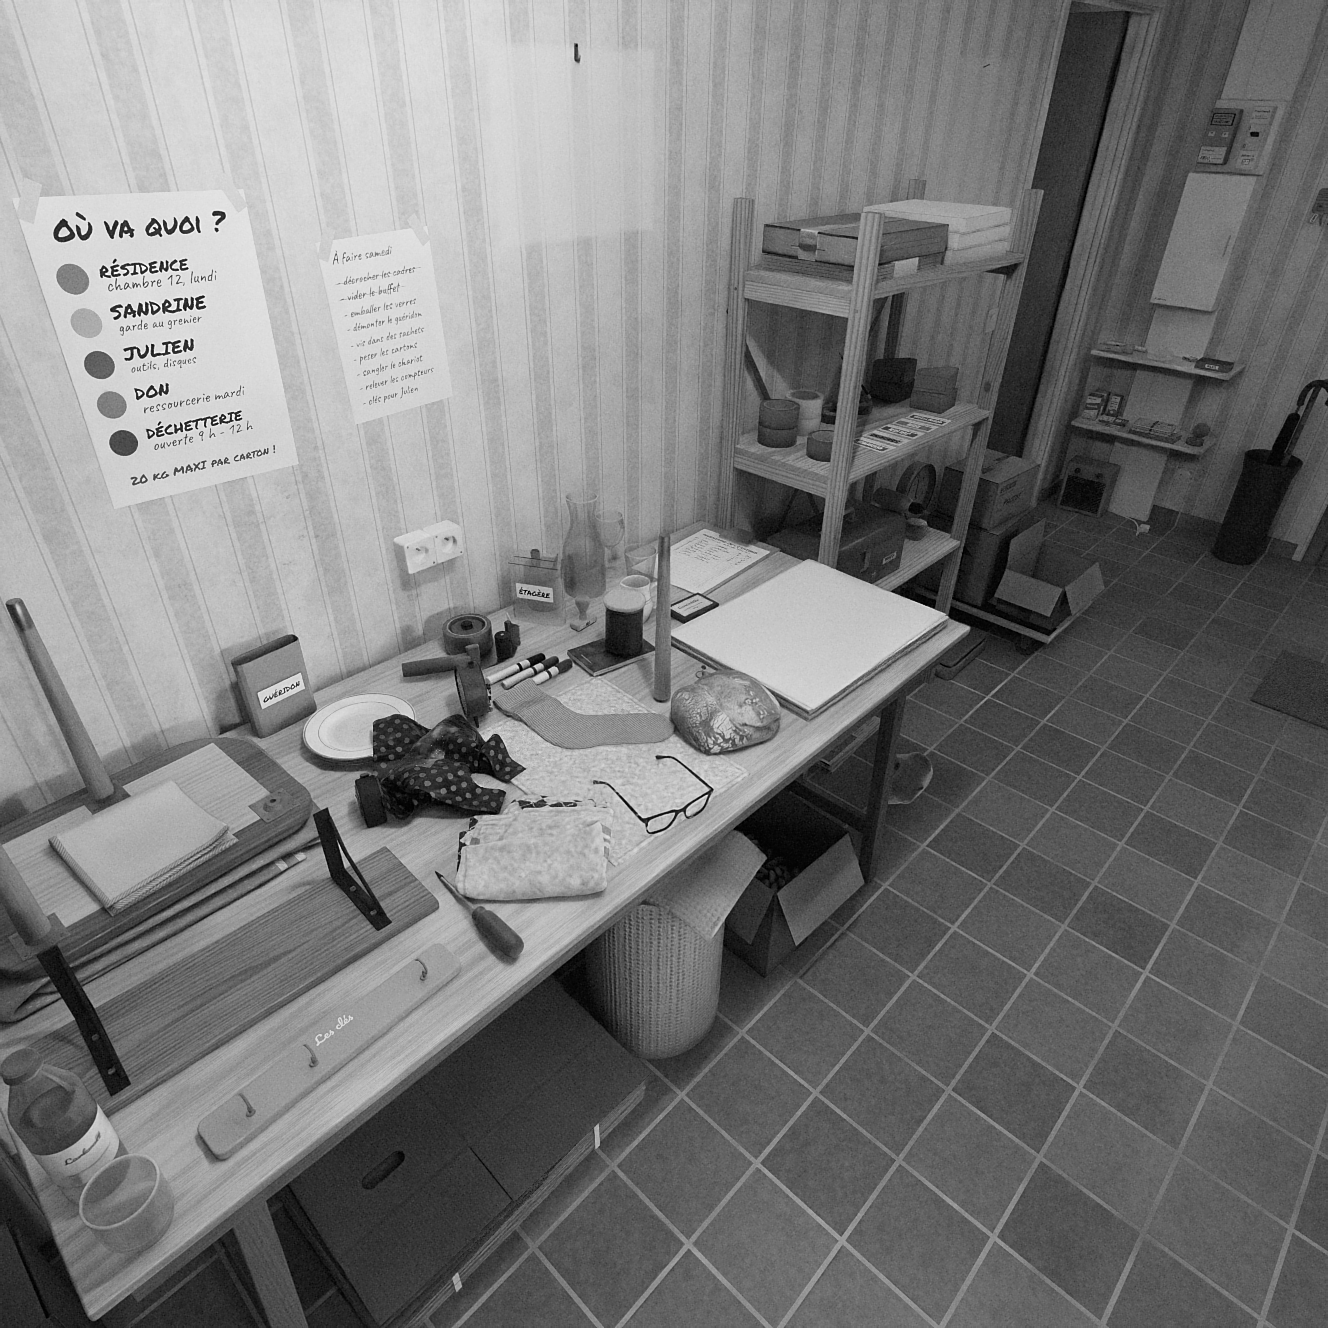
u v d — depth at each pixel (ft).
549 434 6.177
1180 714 9.651
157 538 4.514
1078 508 14.136
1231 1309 4.917
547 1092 5.550
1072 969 6.830
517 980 3.764
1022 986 6.696
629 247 6.033
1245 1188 5.467
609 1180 5.473
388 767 4.846
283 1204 5.329
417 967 3.753
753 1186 5.453
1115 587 12.108
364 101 4.405
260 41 3.976
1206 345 12.438
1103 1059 6.195
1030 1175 5.524
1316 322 11.612
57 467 4.060
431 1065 3.705
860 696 5.548
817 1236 5.218
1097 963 6.879
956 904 7.365
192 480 4.523
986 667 10.392
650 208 6.031
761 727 5.012
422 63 4.537
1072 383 13.479
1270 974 6.807
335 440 5.018
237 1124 3.176
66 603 4.319
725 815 4.629
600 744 5.071
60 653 4.390
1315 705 9.773
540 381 5.931
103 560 4.366
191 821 4.229
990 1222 5.291
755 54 6.170
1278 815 8.314
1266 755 9.069
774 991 6.636
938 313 9.553
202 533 4.674
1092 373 13.809
